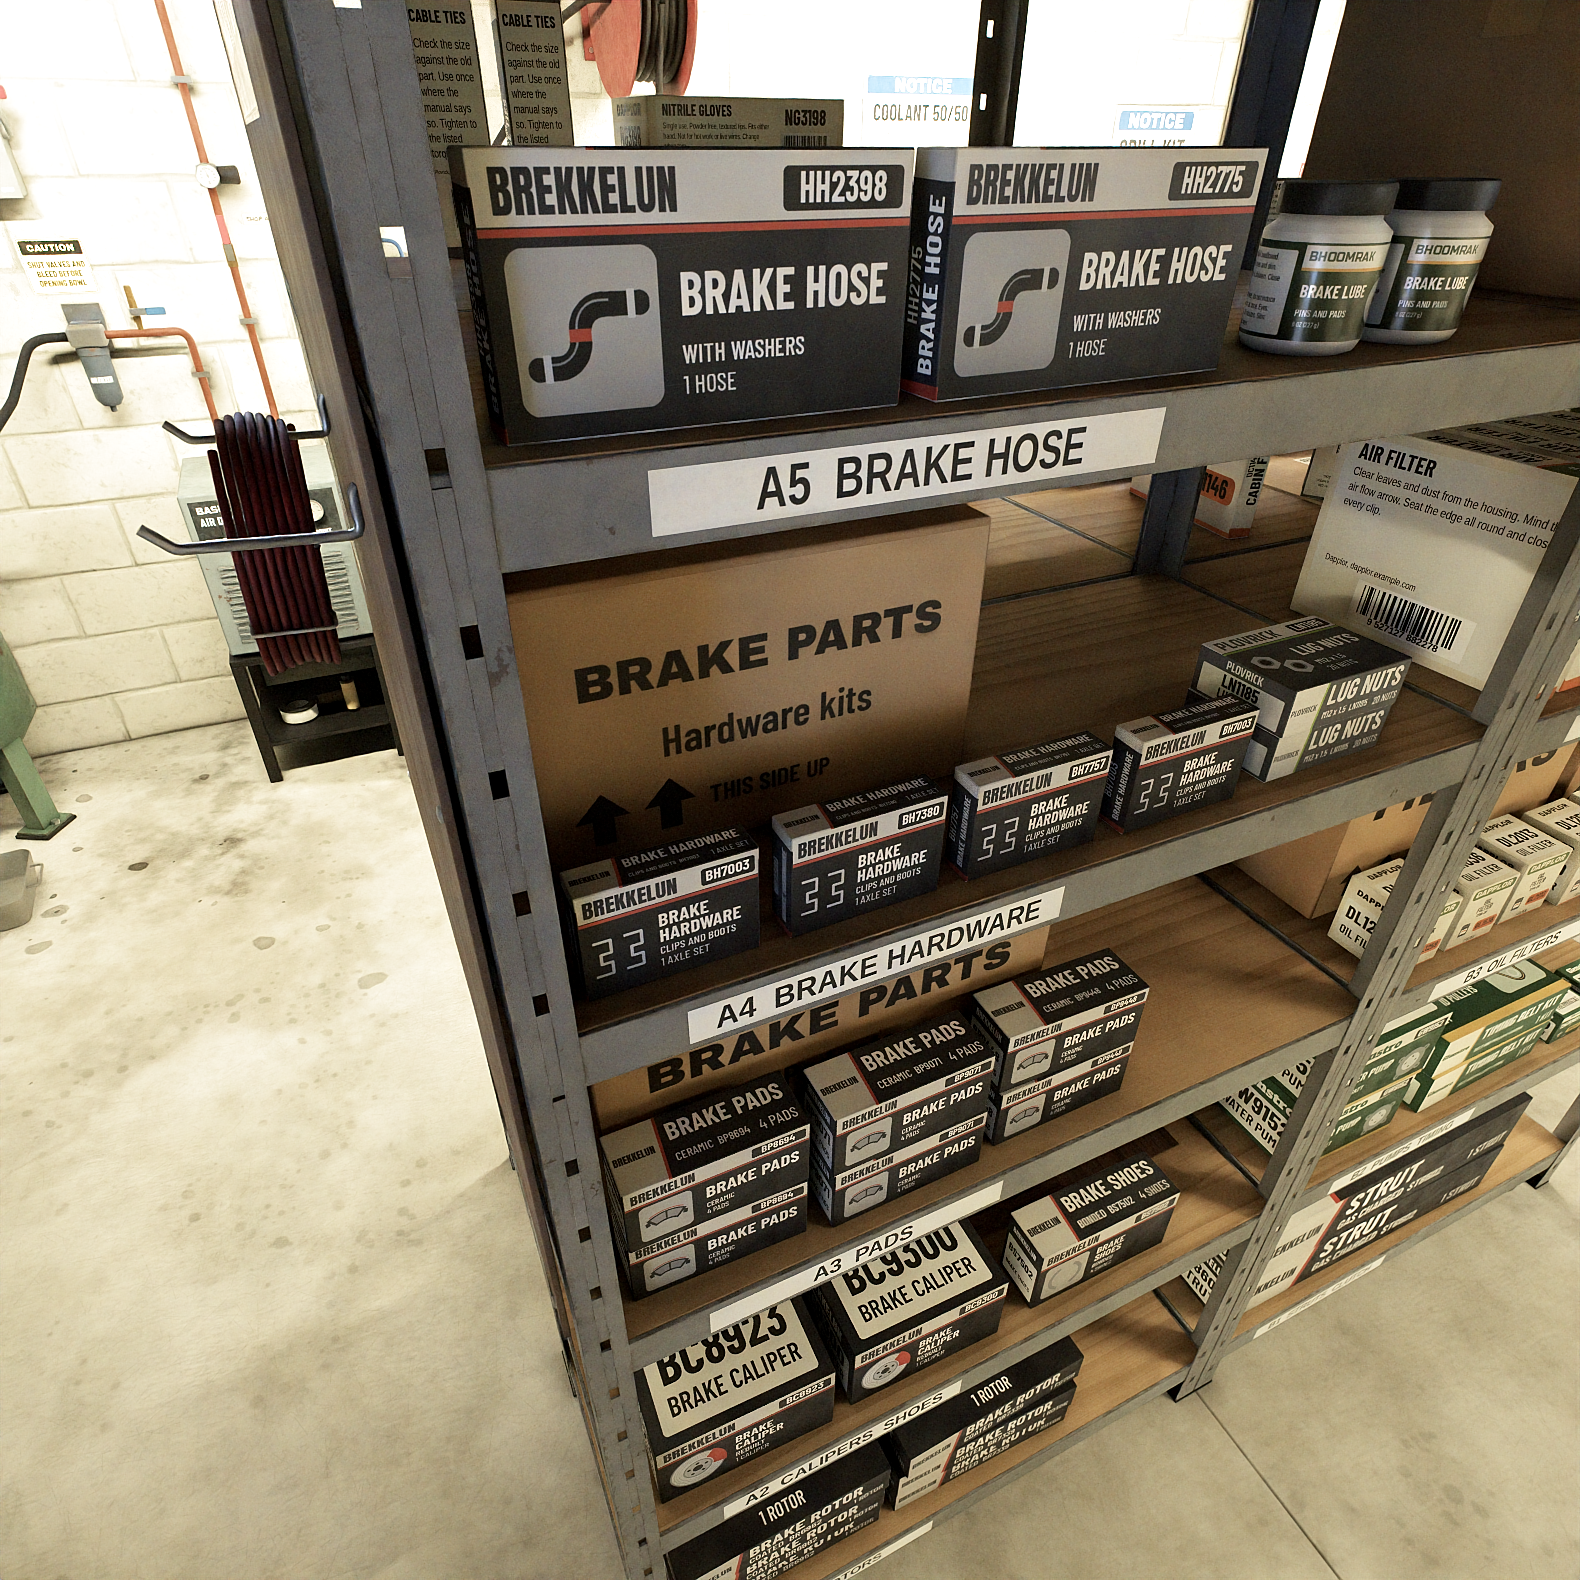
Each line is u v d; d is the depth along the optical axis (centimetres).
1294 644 84.8
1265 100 97.0
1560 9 79.3
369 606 106.7
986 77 129.1
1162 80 366.6
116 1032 222.2
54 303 265.0
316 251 35.5
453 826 49.8
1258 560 127.1
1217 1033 107.0
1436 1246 180.3
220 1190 188.9
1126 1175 122.9
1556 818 124.8
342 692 322.1
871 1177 86.1
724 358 44.9
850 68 319.1
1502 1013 140.8
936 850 68.5
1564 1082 211.9
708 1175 76.8
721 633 66.7
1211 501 135.4
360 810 295.7
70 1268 176.0
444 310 36.6
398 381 37.2
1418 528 98.5
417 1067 213.9
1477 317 75.0
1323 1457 151.5
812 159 42.2
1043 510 144.1
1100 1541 142.2
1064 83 351.4
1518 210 84.9
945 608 74.0
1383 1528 143.9
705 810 73.9
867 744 77.7
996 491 51.9
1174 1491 147.5
